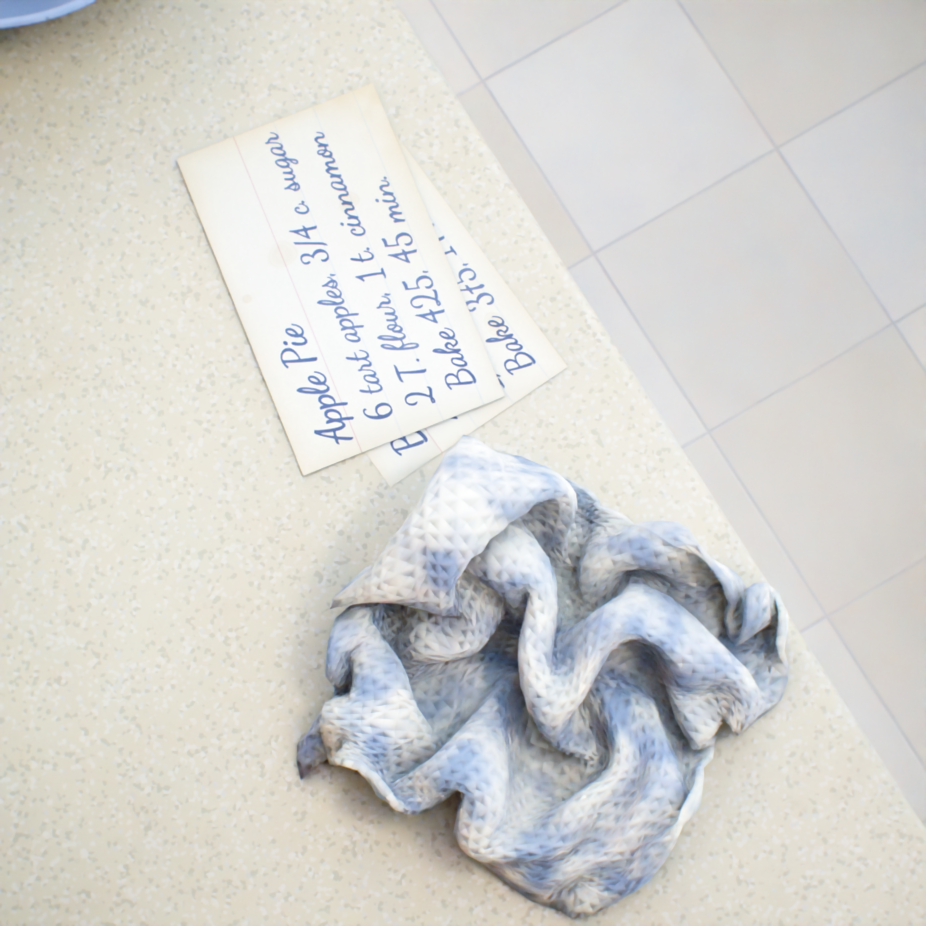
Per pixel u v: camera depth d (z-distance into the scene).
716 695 0.919
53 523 0.957
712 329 1.913
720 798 0.930
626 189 1.937
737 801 0.930
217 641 0.946
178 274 0.977
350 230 0.977
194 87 0.993
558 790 0.925
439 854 0.928
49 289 0.976
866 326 1.911
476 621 0.918
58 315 0.974
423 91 0.990
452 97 0.991
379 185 0.981
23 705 0.943
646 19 1.966
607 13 1.968
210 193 0.982
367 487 0.957
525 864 0.913
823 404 1.899
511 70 1.959
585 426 0.961
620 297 1.919
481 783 0.892
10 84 0.995
